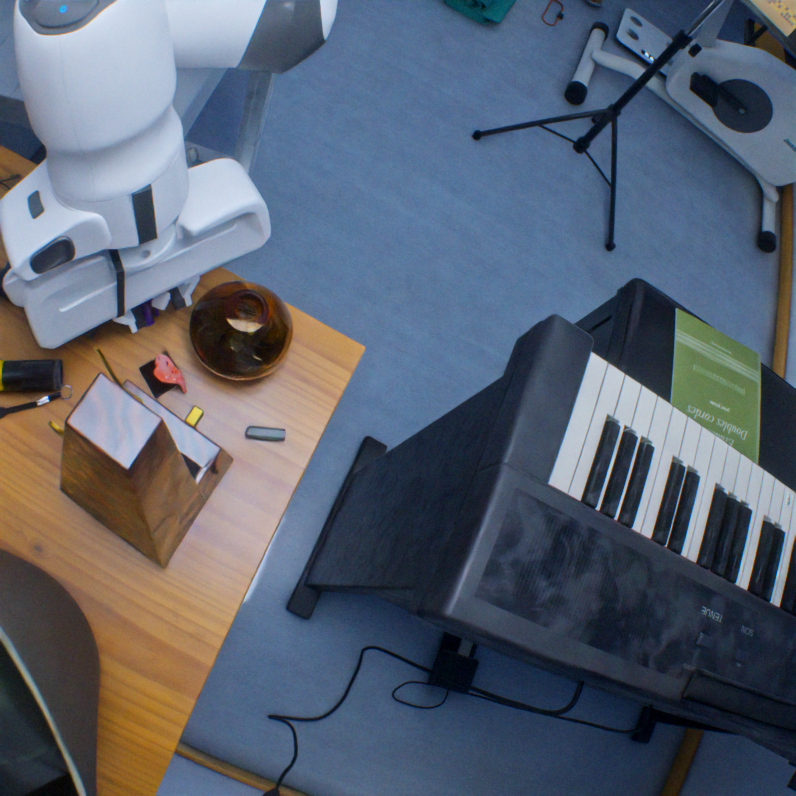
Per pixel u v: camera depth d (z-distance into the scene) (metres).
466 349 1.492
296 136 1.510
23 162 0.533
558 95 1.869
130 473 0.305
